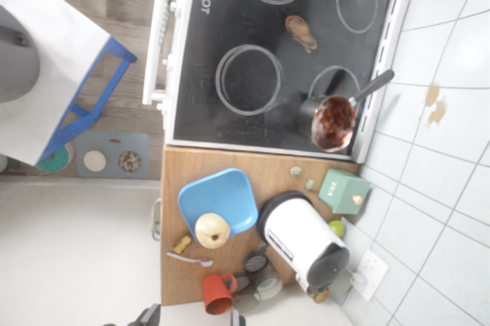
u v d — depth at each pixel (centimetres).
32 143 49.7
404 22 55.3
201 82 44.4
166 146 47.2
